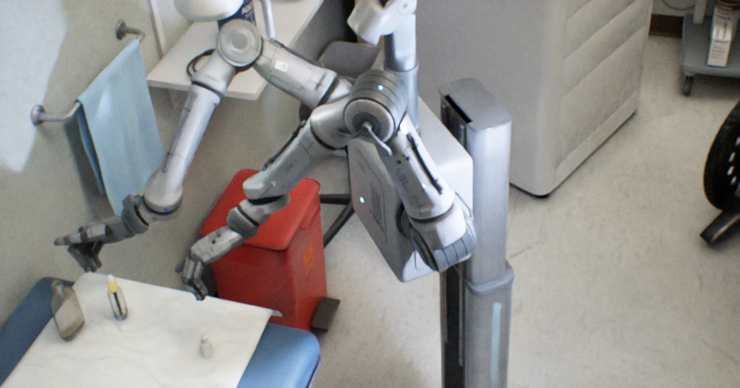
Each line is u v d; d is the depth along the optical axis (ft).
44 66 6.399
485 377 6.904
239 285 8.948
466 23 10.365
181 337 5.952
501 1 9.842
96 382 5.711
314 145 5.027
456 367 7.176
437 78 11.153
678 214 10.646
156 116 7.990
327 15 11.902
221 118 9.253
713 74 12.014
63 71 6.617
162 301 6.183
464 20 10.365
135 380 5.703
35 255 6.585
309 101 6.223
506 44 10.088
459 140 5.867
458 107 6.178
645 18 11.247
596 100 11.010
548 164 10.659
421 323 9.606
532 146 10.561
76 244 5.986
